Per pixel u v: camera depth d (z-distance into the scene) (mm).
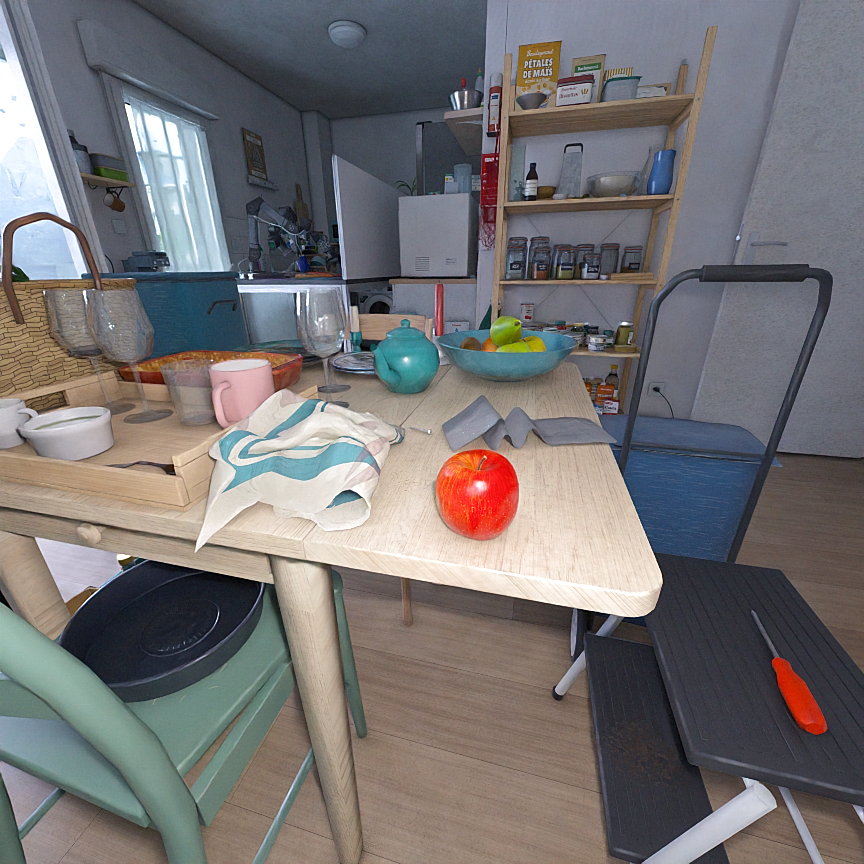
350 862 682
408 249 2457
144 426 598
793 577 1313
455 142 3035
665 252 1802
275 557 422
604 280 1906
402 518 381
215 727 477
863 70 1561
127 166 2731
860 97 1591
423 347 724
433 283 2469
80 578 1343
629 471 867
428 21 2939
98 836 729
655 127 1917
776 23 1693
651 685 740
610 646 818
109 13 2553
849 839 714
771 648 534
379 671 1022
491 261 2322
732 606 617
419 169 3164
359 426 434
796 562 1379
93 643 582
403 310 2581
